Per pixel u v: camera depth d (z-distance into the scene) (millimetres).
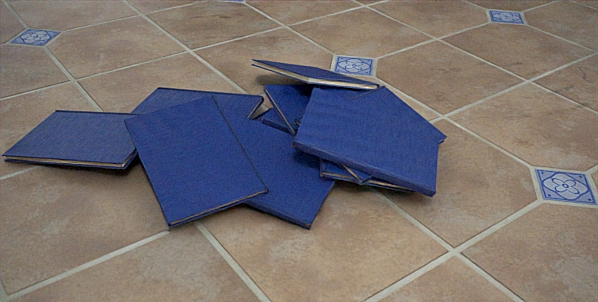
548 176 835
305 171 779
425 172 770
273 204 739
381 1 1402
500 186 813
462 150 884
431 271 676
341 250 701
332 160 749
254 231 725
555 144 904
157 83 1034
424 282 662
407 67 1111
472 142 903
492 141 906
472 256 698
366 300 640
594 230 742
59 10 1302
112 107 962
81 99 980
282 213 730
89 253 686
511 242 720
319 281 659
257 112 960
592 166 858
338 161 748
